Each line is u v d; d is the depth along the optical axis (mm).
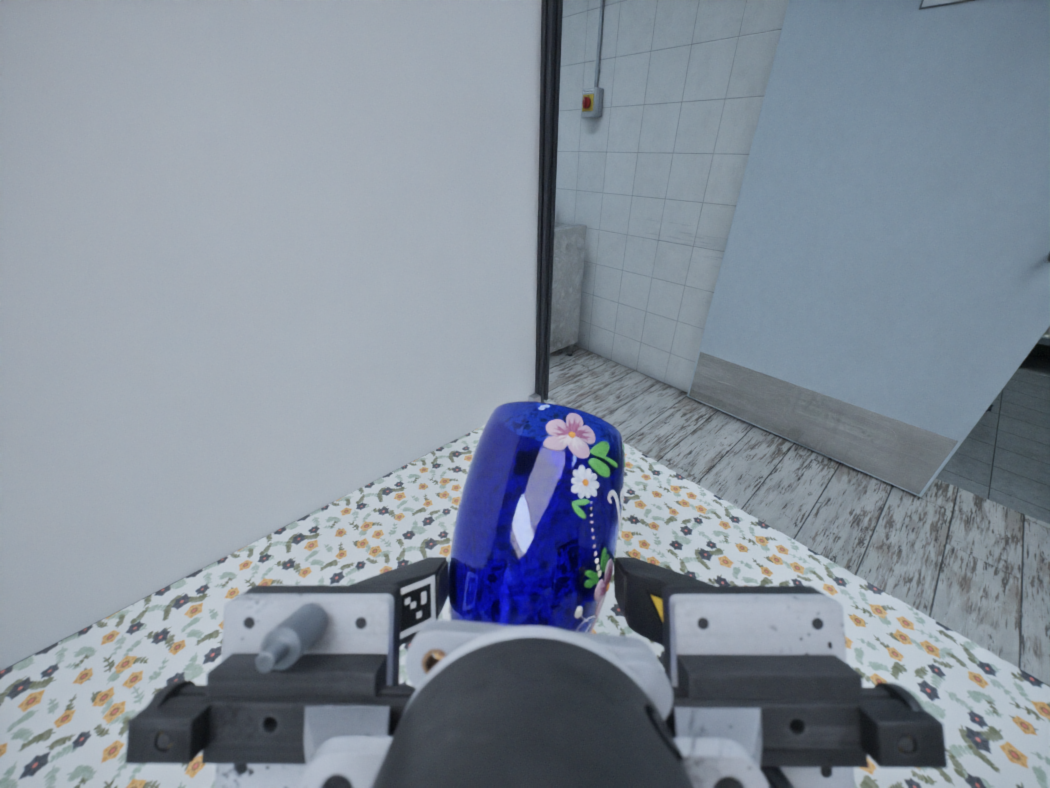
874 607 444
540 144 570
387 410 575
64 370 337
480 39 461
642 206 2110
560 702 58
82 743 342
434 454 662
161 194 335
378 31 393
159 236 345
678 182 1931
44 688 376
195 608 441
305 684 93
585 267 2540
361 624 101
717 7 1582
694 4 1634
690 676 92
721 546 511
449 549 506
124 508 405
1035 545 1431
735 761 73
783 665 95
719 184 1801
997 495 1636
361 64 394
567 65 2142
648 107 1910
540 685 62
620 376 2471
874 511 1563
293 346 454
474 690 63
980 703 368
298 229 412
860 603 448
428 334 572
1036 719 357
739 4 1529
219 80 332
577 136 2249
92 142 300
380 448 593
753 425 2041
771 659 98
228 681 93
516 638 75
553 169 584
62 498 369
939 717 359
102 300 336
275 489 506
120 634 418
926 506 1585
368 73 401
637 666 79
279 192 390
